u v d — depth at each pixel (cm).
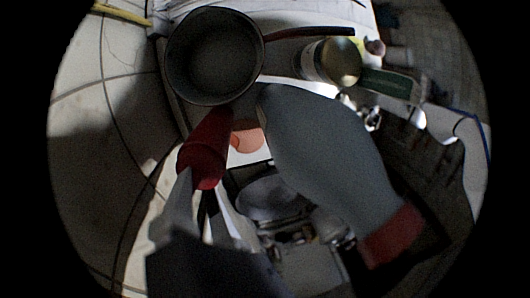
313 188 7.2
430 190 69.8
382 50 18.6
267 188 38.3
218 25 15.1
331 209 6.4
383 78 18.2
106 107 5.8
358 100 29.6
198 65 19.2
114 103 7.0
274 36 13.5
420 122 24.4
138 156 11.1
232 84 22.6
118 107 7.8
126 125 9.4
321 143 7.0
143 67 11.8
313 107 8.4
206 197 11.1
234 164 32.2
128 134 9.7
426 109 17.1
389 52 88.9
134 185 9.2
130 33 6.2
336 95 27.9
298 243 59.7
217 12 10.8
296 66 20.8
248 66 21.5
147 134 13.6
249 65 21.4
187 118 24.1
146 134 13.4
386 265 111.4
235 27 16.0
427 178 79.2
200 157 9.7
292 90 13.8
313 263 71.3
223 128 15.7
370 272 153.9
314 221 46.8
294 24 18.5
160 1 7.7
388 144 163.2
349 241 35.0
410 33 49.1
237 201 34.5
